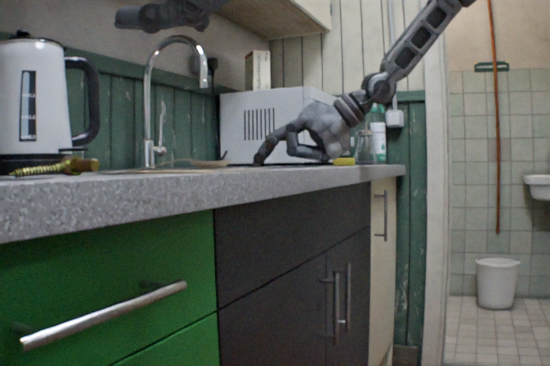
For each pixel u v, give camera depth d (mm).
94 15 1093
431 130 1786
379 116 1889
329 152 1063
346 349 1168
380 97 1055
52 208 305
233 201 549
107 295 404
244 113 1583
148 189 406
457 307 2646
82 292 376
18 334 296
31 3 904
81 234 378
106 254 406
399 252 1870
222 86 1677
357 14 1909
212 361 569
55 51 652
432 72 1774
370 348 1443
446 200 1779
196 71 1504
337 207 1077
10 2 851
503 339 2069
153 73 1307
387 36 1860
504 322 2305
